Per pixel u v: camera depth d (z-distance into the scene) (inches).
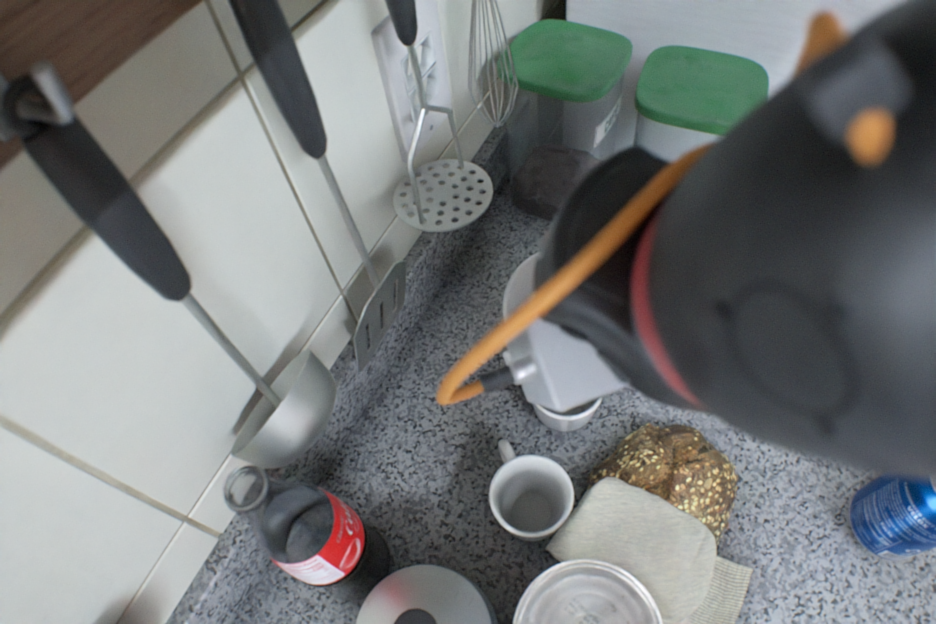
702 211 4.72
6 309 8.65
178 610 15.09
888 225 2.98
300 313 16.39
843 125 3.10
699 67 19.09
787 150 3.72
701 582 16.37
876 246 3.05
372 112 16.27
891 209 2.95
